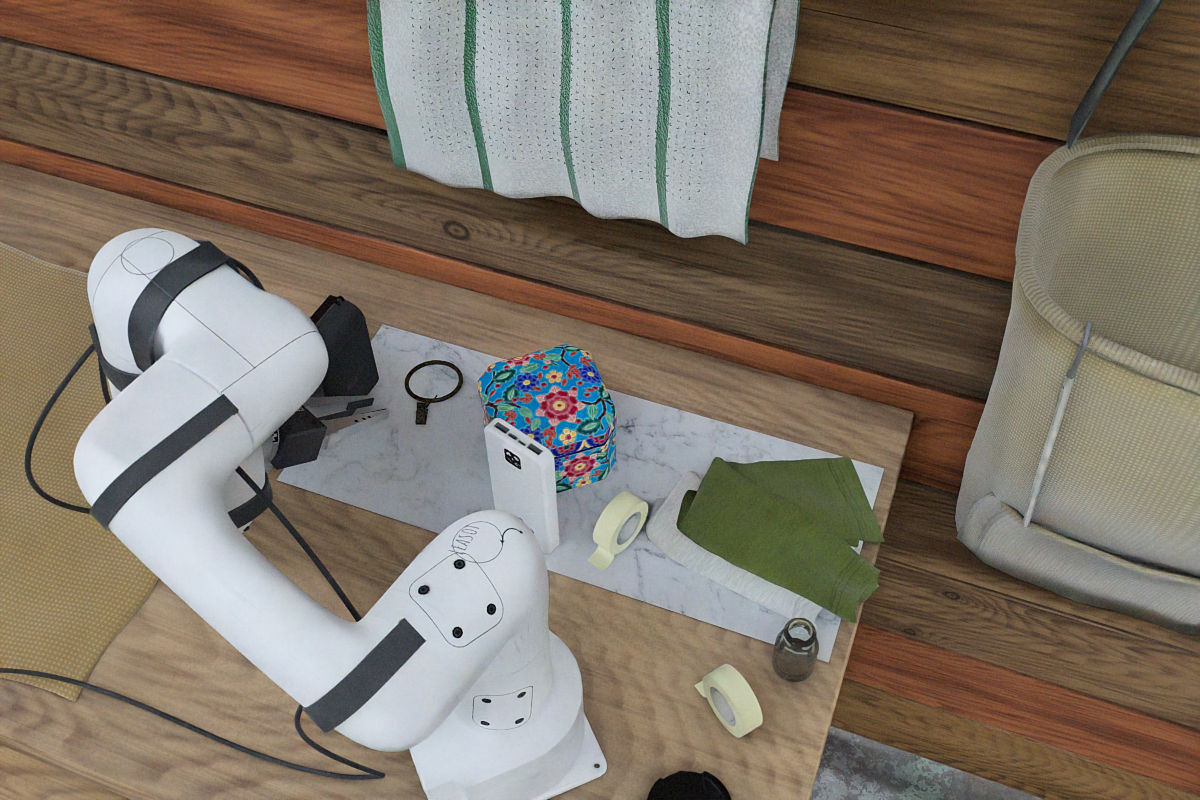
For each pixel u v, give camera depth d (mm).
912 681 1554
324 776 947
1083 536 943
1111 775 1544
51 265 1323
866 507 1100
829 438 1158
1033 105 892
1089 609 1309
